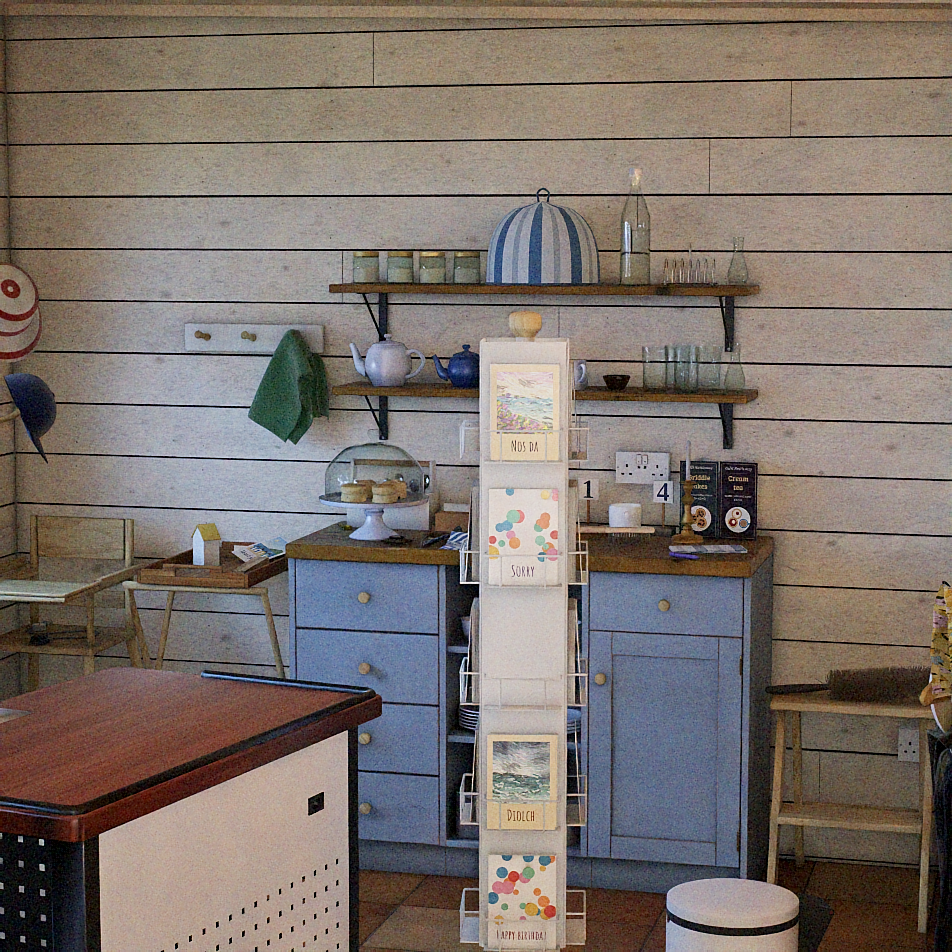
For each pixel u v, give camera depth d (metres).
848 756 5.889
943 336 5.701
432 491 6.008
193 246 6.210
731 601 5.462
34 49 6.268
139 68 6.192
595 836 5.622
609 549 5.627
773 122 5.752
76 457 6.377
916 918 5.453
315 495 6.199
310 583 5.747
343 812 3.759
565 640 3.663
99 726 3.571
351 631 5.735
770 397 5.835
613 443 5.960
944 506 5.749
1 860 3.203
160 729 3.550
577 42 5.862
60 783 3.206
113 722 3.599
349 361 6.129
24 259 6.349
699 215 5.830
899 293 5.717
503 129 5.941
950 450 5.729
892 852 5.887
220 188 6.170
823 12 5.658
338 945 3.812
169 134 6.191
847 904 5.566
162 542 6.337
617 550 5.610
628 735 5.577
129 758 3.356
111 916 3.149
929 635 5.797
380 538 5.780
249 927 3.497
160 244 6.236
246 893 3.484
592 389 5.821
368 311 6.098
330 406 6.158
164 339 6.265
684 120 5.812
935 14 5.587
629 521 5.831
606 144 5.873
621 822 5.608
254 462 6.236
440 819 5.727
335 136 6.065
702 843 5.551
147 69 6.186
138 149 6.220
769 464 5.856
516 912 3.695
